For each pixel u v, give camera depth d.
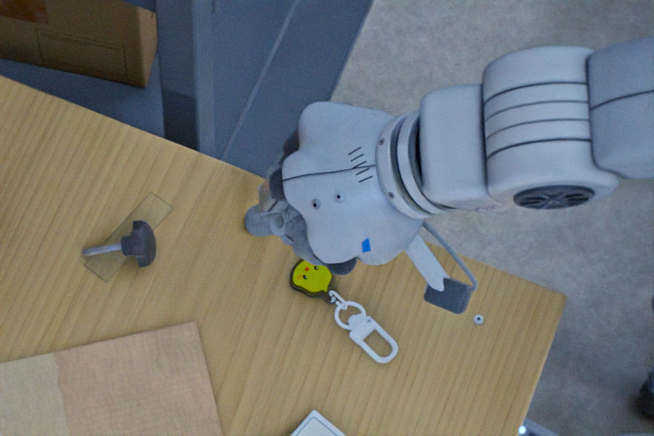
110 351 1.164
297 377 1.161
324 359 1.166
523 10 2.179
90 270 1.193
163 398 1.150
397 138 0.964
